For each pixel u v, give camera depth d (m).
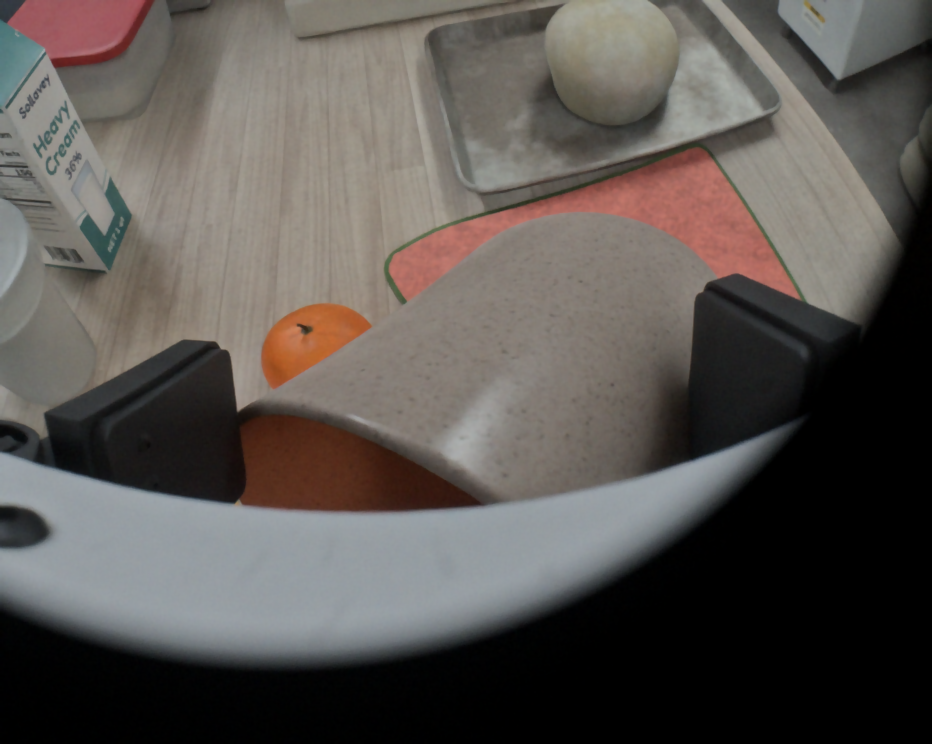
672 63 0.450
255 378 0.363
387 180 0.505
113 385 0.062
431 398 0.063
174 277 0.458
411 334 0.081
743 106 0.441
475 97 0.566
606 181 0.431
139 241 0.499
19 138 0.393
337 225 0.474
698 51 0.524
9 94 0.390
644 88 0.445
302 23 0.710
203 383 0.074
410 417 0.060
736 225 0.344
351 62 0.665
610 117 0.473
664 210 0.386
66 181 0.437
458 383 0.065
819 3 1.344
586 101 0.482
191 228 0.503
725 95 0.461
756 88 0.441
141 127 0.644
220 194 0.534
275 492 0.093
